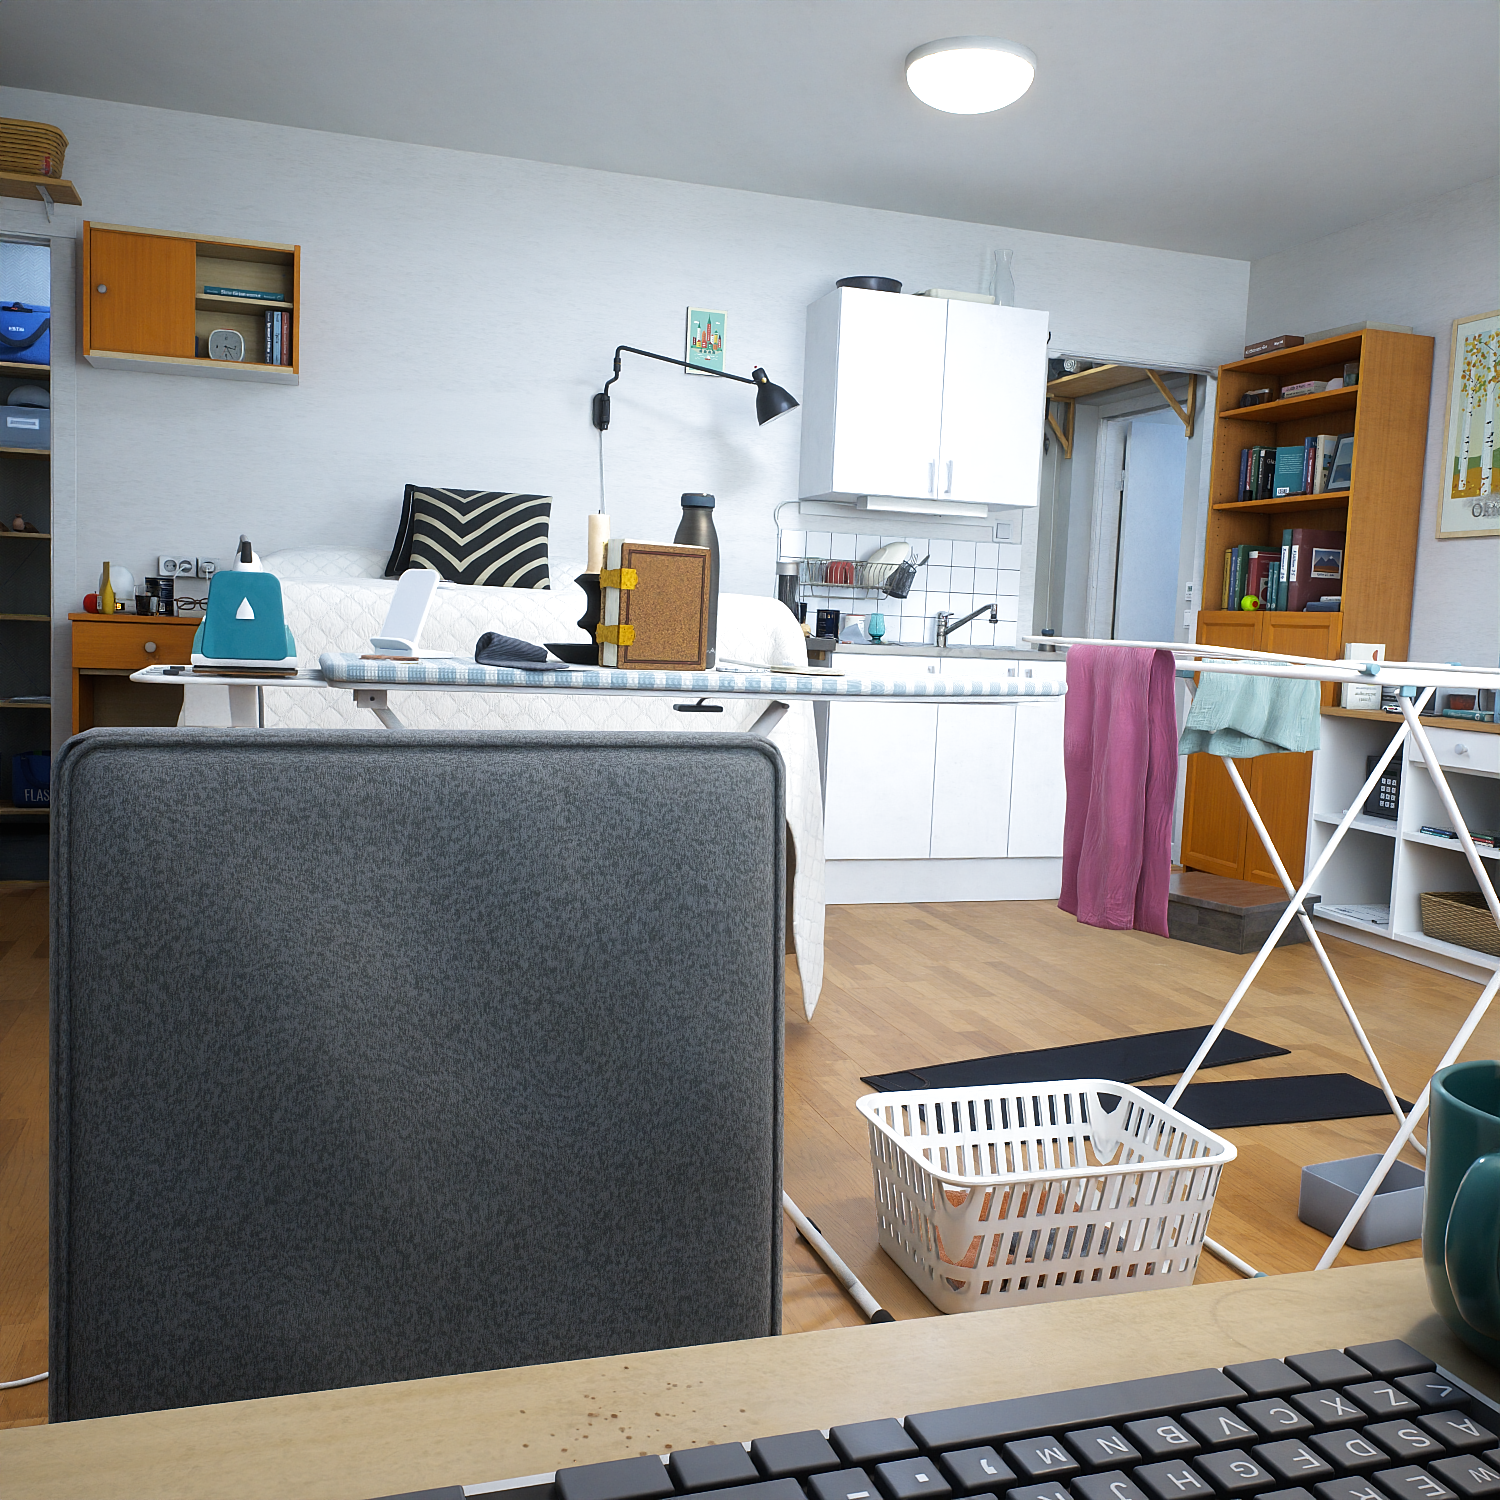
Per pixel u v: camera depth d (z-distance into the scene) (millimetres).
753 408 5193
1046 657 4989
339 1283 793
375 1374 805
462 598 2977
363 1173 795
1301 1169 2628
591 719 3048
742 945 896
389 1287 807
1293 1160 2672
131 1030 756
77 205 4459
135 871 752
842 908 4851
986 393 5086
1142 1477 374
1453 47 3632
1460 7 3404
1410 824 4413
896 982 3875
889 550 5213
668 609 1785
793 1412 431
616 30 3751
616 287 4998
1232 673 2254
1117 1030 3498
